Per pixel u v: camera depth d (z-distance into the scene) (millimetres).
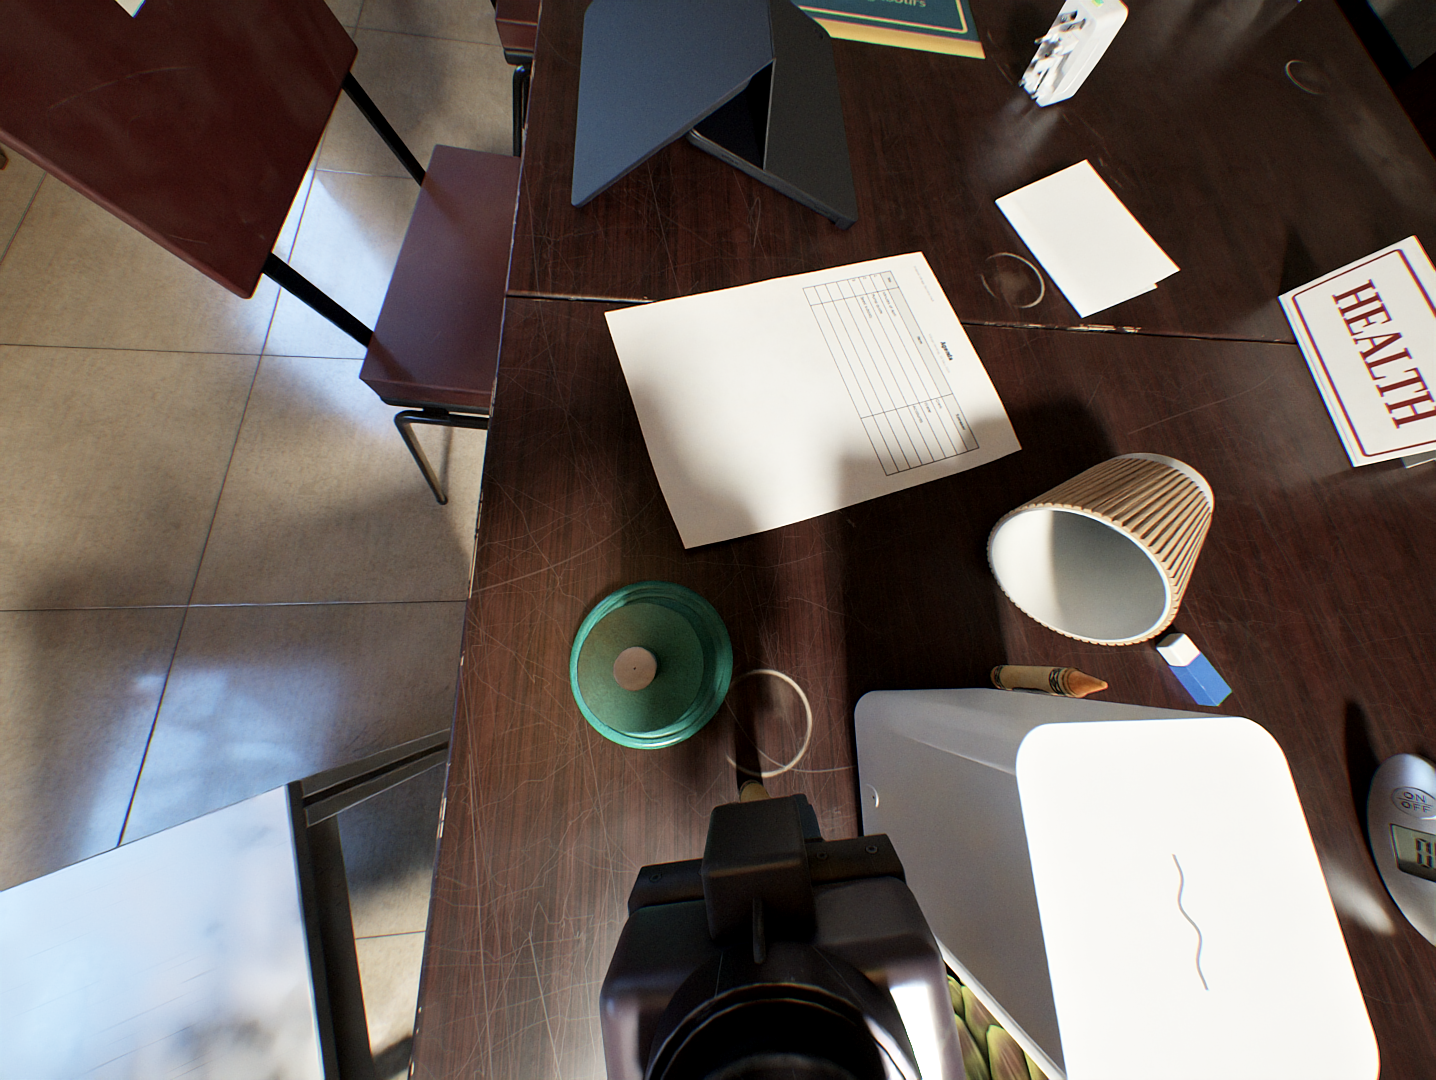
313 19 537
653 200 396
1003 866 156
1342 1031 142
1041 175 469
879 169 442
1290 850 155
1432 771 296
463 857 249
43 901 331
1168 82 546
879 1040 104
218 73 450
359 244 1198
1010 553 332
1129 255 429
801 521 329
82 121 365
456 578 996
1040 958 140
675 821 267
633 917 145
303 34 527
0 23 327
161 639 896
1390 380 396
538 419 326
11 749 821
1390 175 549
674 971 123
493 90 1407
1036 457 370
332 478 1022
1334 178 533
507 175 715
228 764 854
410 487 1038
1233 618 351
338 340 1116
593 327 353
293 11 516
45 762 821
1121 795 153
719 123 344
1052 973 136
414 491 1037
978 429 369
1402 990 290
